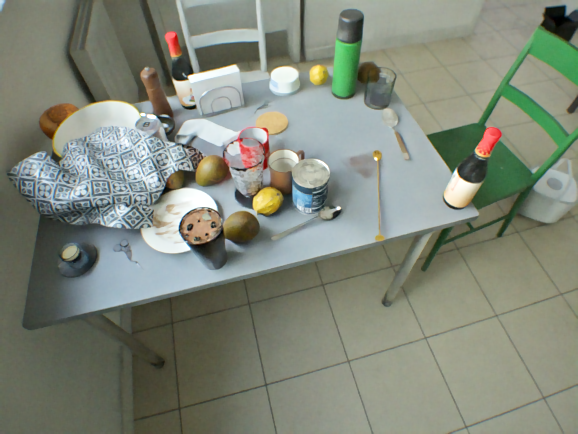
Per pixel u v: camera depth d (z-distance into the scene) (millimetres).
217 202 931
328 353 1402
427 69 2478
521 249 1644
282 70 1185
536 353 1373
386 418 1264
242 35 1617
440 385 1321
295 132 1076
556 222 1724
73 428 920
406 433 1234
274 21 2390
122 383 1269
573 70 1128
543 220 1687
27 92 1078
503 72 2446
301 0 2328
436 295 1528
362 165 993
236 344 1431
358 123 1092
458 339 1418
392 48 2640
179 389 1336
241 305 1526
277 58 2595
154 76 998
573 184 1614
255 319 1489
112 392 1193
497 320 1456
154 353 1304
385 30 2533
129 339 1106
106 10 1967
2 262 806
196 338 1448
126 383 1296
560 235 1681
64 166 873
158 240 849
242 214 814
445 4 2482
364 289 1554
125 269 824
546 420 1236
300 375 1358
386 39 2582
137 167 899
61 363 944
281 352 1409
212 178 922
